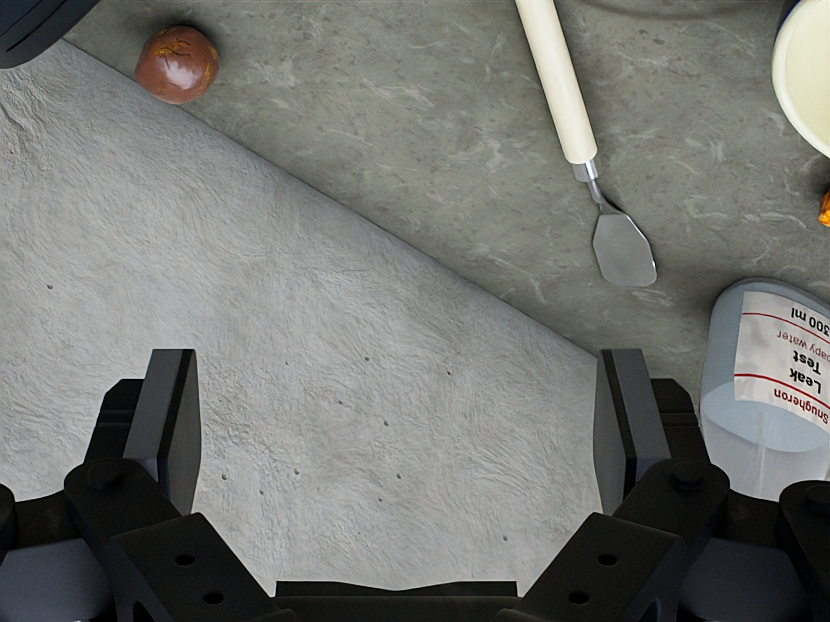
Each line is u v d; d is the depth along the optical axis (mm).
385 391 716
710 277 717
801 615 228
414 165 696
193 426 268
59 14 273
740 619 231
